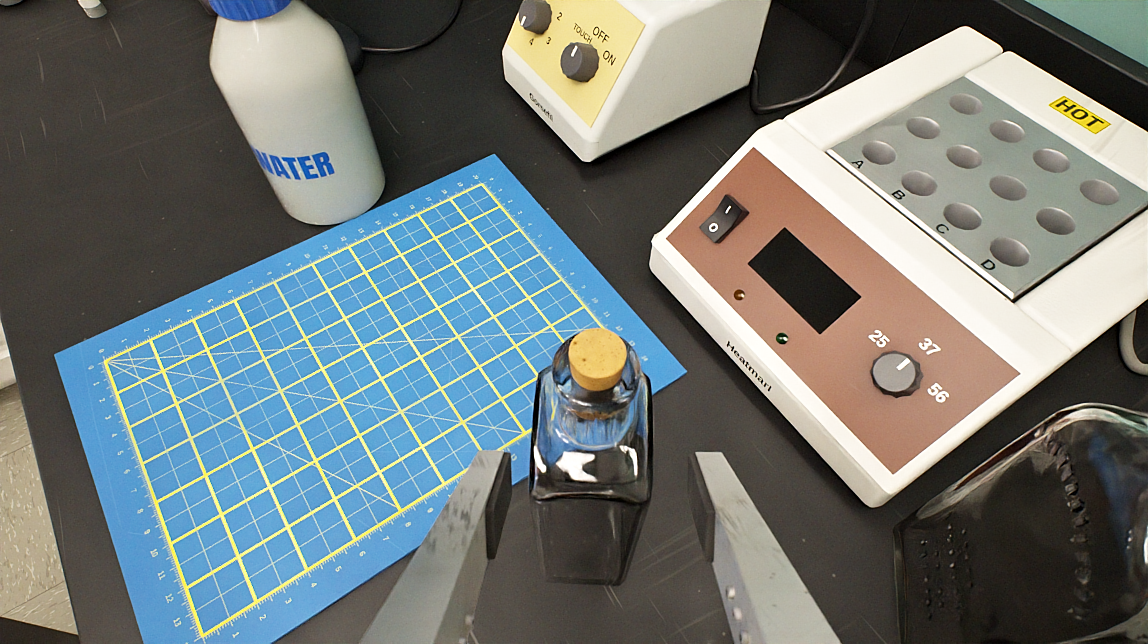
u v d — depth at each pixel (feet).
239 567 1.097
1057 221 1.166
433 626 0.366
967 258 1.097
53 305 1.387
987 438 1.234
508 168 1.608
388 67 1.814
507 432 1.225
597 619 1.063
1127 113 1.372
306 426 1.231
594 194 1.563
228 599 1.070
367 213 1.515
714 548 0.506
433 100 1.741
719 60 1.567
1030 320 1.030
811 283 1.168
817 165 1.211
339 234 1.481
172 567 1.097
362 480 1.176
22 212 1.524
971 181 1.190
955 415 1.032
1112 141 1.244
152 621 1.053
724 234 1.252
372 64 1.820
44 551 3.990
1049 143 1.242
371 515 1.142
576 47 1.440
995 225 1.134
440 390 1.272
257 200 1.548
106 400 1.260
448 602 0.387
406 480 1.176
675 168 1.610
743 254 1.239
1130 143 1.241
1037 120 1.282
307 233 1.495
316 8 1.958
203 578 1.088
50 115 1.700
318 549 1.112
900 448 1.062
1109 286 1.066
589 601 1.078
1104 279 1.073
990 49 1.393
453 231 1.487
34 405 1.265
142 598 1.072
